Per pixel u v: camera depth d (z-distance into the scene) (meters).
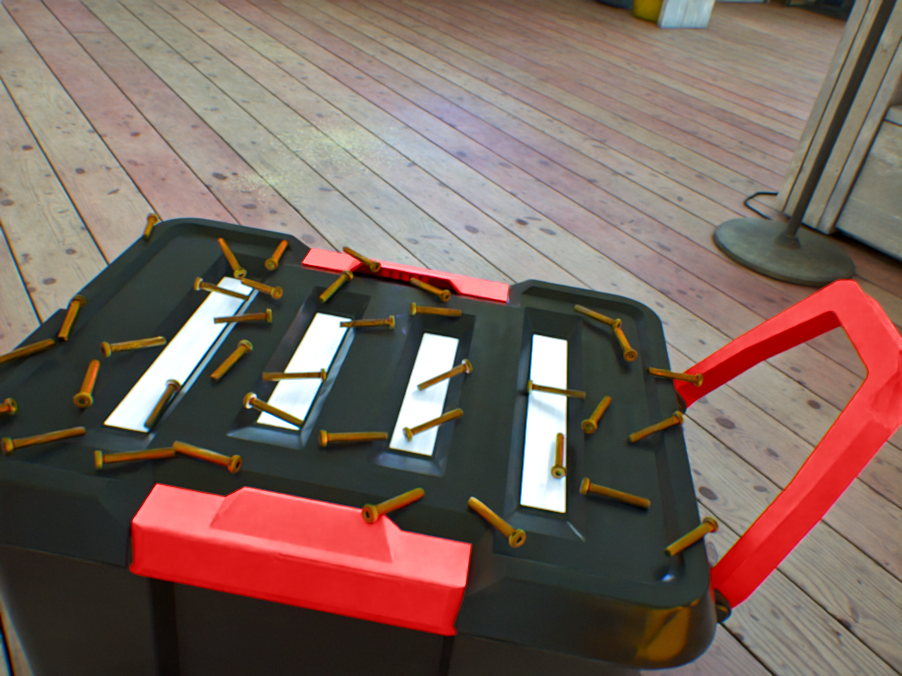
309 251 0.699
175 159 1.553
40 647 0.519
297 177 1.563
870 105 1.547
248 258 0.660
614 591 0.405
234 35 2.437
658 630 0.404
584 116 2.228
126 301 0.577
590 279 1.368
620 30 3.467
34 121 1.613
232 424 0.481
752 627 0.776
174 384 0.506
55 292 1.097
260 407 0.492
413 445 0.501
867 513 0.946
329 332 0.596
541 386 0.561
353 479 0.455
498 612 0.407
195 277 0.619
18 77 1.825
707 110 2.489
